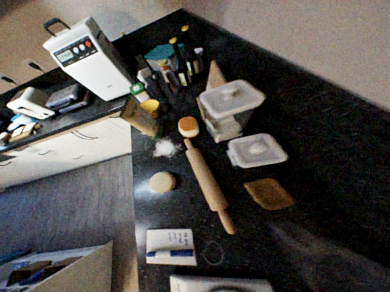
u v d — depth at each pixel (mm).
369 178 182
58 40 478
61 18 591
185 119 422
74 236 1295
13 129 981
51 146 975
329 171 239
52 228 1422
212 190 285
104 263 1018
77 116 776
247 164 222
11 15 552
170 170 398
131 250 1078
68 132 843
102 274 973
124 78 613
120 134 1015
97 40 487
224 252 263
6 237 1549
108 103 744
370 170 177
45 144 929
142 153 468
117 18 630
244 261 248
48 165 1349
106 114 727
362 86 156
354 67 155
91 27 482
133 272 995
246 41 305
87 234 1266
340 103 175
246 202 296
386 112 143
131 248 1086
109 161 1700
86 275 881
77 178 1712
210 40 474
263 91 317
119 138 1080
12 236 1530
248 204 293
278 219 265
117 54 639
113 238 1172
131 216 1228
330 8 152
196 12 510
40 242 1375
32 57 713
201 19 472
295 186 285
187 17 599
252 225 272
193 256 269
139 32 695
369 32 133
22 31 606
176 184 369
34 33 621
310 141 250
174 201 346
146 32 701
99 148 1198
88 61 511
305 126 246
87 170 1735
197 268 262
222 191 323
